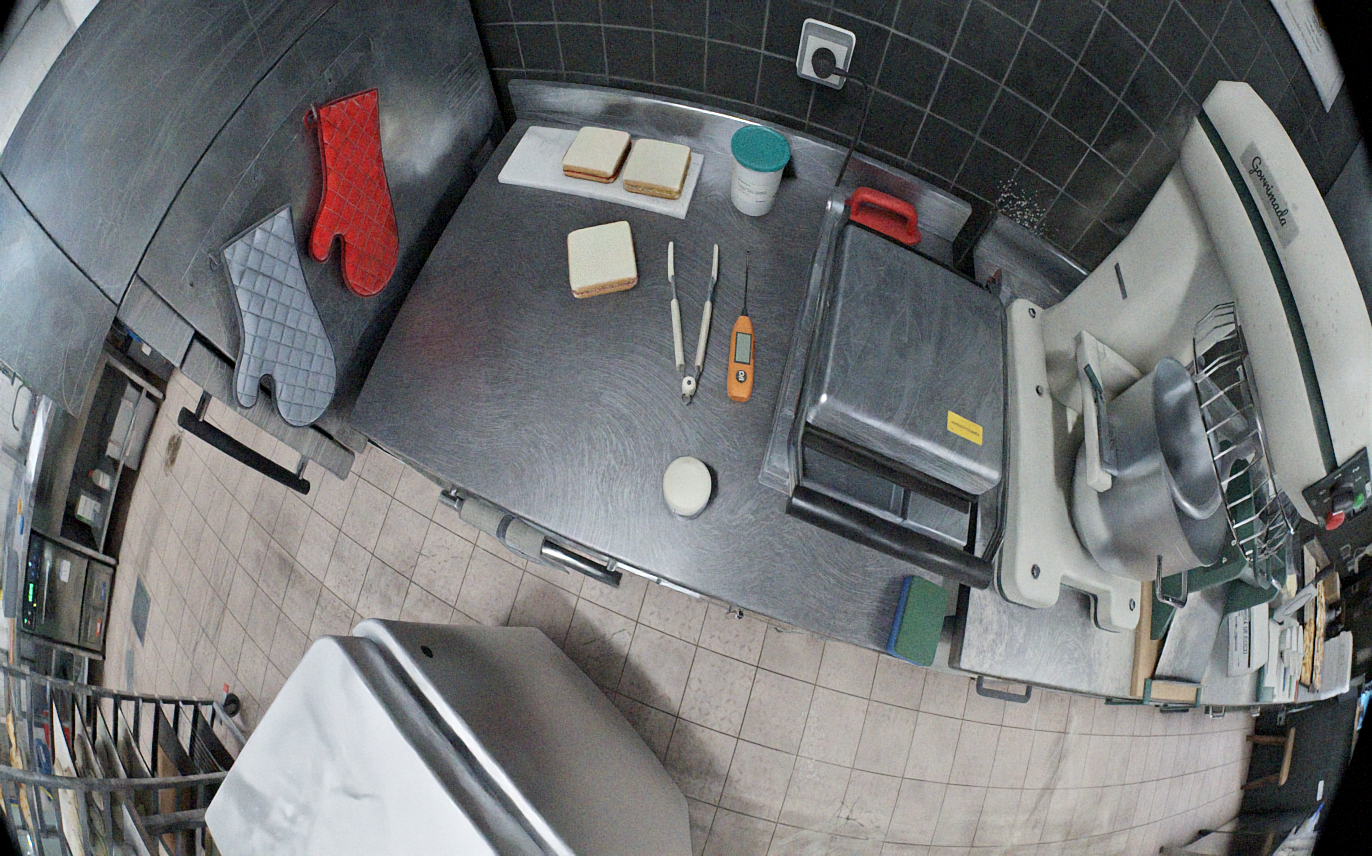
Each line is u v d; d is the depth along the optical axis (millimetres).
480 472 608
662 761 1230
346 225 533
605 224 714
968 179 635
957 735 1191
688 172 770
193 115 248
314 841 357
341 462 679
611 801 685
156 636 1235
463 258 738
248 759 383
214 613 1322
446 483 1062
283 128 386
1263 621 311
